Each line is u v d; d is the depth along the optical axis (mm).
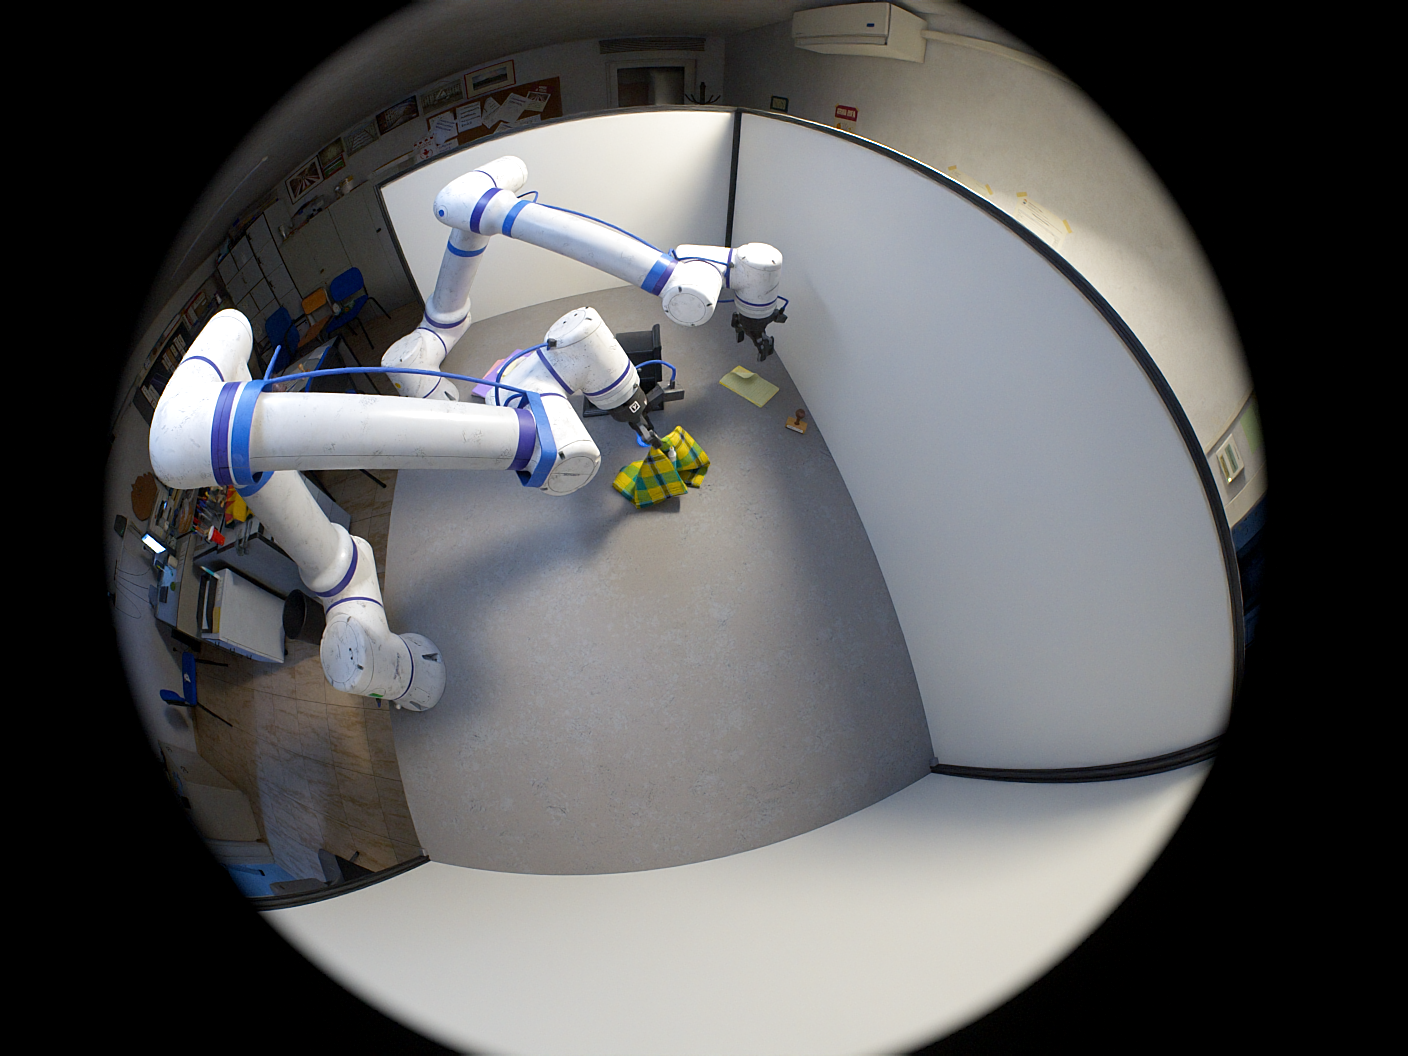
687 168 983
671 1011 123
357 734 1185
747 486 990
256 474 229
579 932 310
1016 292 321
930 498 661
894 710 732
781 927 280
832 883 363
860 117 897
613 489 981
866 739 705
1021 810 280
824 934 233
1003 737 450
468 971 137
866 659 791
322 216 1415
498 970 163
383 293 2565
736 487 988
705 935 295
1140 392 171
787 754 701
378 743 1188
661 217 1165
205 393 119
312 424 248
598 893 463
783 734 722
